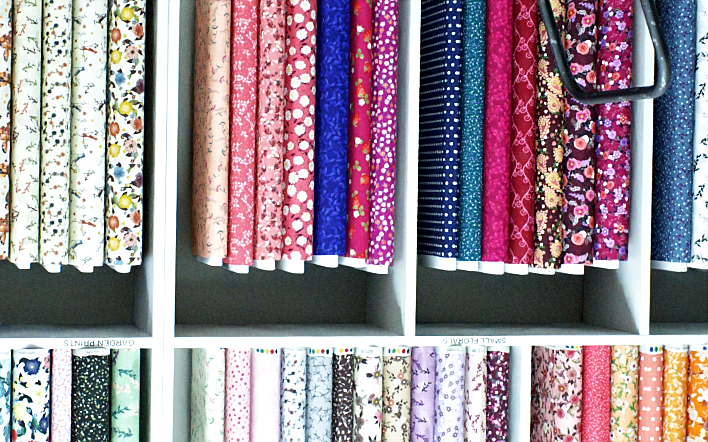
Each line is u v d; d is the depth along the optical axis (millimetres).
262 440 3025
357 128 3056
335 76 3037
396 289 3147
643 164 3195
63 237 2935
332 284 3350
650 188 3199
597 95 2888
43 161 2936
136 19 2949
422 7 3284
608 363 3200
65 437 2933
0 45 2894
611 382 3220
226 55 3022
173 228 2975
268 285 3318
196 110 3152
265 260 3027
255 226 3044
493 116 3126
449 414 3104
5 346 2907
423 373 3097
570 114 3174
